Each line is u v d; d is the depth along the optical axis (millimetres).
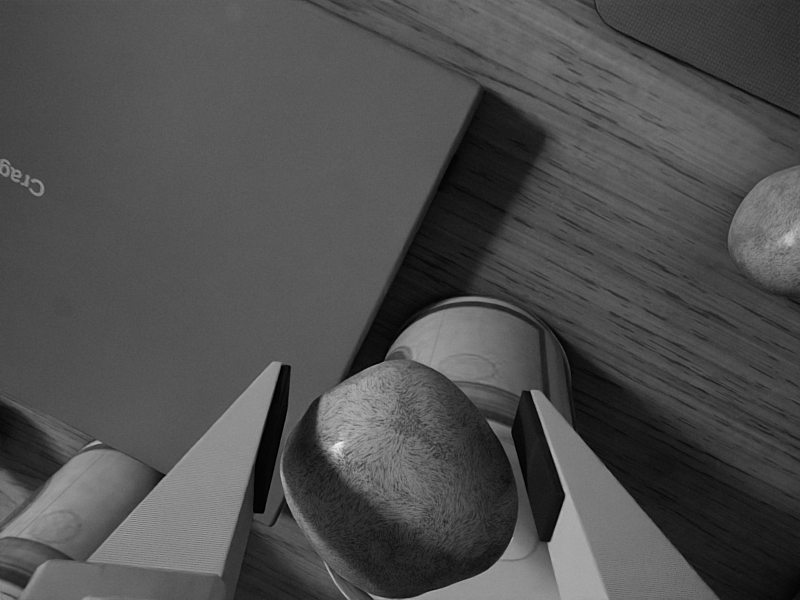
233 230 263
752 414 269
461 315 254
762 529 286
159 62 245
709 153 239
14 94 262
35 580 83
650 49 231
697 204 246
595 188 251
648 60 233
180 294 278
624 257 258
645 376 273
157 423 305
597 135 245
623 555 102
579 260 262
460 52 244
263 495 116
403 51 227
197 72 244
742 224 221
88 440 347
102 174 266
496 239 266
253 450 114
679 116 237
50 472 361
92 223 275
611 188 250
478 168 258
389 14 245
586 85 239
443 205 265
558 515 117
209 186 258
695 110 235
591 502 112
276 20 232
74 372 304
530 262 266
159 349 290
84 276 285
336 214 252
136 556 90
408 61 227
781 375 261
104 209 272
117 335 292
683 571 100
